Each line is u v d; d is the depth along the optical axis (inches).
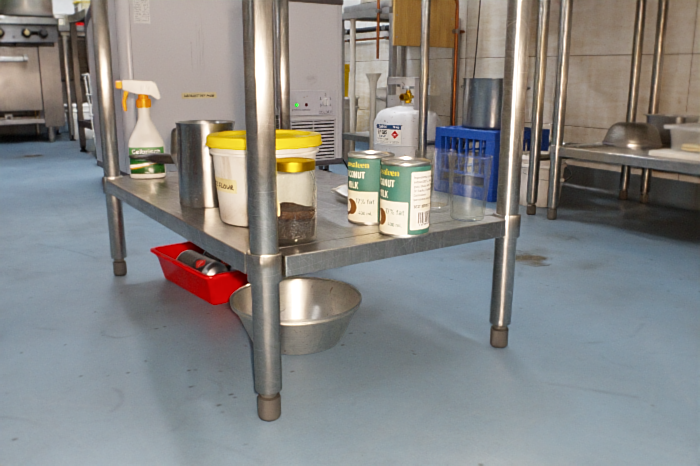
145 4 92.84
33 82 181.99
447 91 134.39
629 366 42.04
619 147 83.41
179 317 50.63
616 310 52.33
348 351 44.49
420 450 32.59
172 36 96.02
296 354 43.80
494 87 97.74
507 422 35.24
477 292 56.79
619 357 43.43
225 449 32.59
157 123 97.52
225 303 53.84
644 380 40.05
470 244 73.15
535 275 61.70
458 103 132.14
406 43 120.99
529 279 60.47
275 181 32.32
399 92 128.02
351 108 136.79
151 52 94.80
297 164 34.56
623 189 100.45
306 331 42.53
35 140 195.50
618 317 50.78
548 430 34.39
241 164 38.25
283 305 50.06
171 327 48.58
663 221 85.37
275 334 34.03
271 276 32.95
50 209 91.98
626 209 93.17
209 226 39.77
